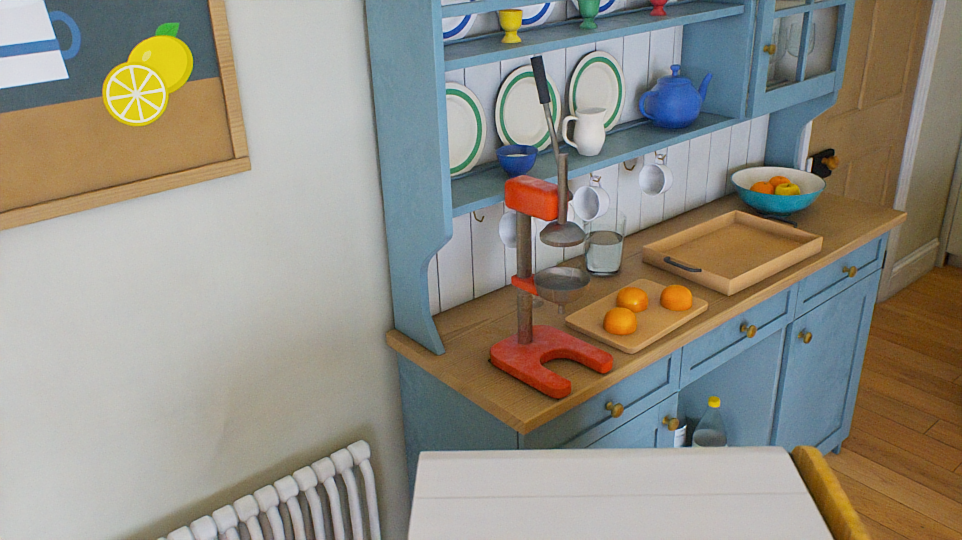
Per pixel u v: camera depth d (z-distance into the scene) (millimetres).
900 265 3768
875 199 3422
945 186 3866
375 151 1702
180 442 1616
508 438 1615
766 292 1968
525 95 1868
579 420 1689
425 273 1705
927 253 3942
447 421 1791
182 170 1433
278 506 1761
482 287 1980
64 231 1351
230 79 1431
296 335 1717
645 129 2065
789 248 2159
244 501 1651
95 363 1455
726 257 2123
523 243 1610
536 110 1900
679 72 2219
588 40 1693
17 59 1220
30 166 1277
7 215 1268
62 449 1464
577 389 1601
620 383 1732
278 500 1684
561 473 1060
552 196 1493
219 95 1437
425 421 1874
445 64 1474
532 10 1781
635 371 1699
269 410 1732
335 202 1677
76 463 1490
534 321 1862
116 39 1300
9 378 1367
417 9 1427
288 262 1649
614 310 1774
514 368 1631
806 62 2435
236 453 1711
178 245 1487
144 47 1332
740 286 1953
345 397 1858
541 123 1916
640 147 1923
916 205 3706
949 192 3924
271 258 1621
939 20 3223
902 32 3109
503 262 2001
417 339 1786
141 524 1617
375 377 1898
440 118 1480
